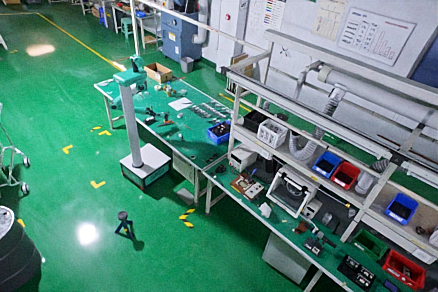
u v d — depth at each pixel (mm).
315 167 2381
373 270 2297
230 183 2829
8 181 3302
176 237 3256
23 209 3381
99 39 7561
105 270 2906
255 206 2700
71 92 5448
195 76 6373
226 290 2850
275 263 2953
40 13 8776
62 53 6738
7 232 2392
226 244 3237
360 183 2172
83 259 2975
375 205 2172
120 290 2768
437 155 4153
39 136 4405
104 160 4116
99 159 4124
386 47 4006
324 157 2473
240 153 2970
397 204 2128
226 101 5651
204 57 6862
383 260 2373
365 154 4691
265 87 2117
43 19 8403
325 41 4605
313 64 2505
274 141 2552
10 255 2489
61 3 9753
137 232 3268
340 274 2250
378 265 2334
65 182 3748
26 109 4918
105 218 3377
